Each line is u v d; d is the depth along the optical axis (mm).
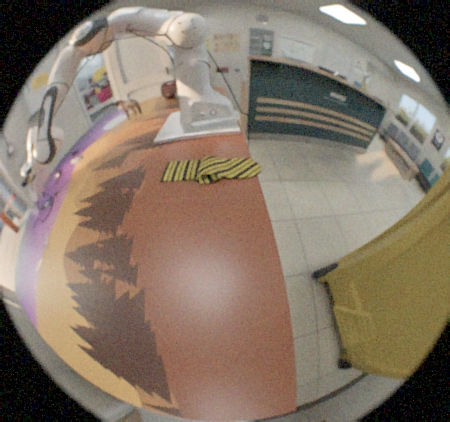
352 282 509
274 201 1247
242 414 69
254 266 213
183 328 162
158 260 217
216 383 112
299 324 718
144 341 142
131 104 506
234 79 2201
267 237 238
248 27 1271
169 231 246
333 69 1832
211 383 111
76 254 209
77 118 752
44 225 245
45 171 253
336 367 456
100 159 407
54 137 180
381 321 279
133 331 149
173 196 288
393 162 1928
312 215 1165
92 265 201
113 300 172
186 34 151
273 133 1729
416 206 332
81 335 113
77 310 142
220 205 274
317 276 774
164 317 168
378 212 1169
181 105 393
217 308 180
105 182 328
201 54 268
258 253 224
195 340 152
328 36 1009
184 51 250
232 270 210
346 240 1021
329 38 1052
